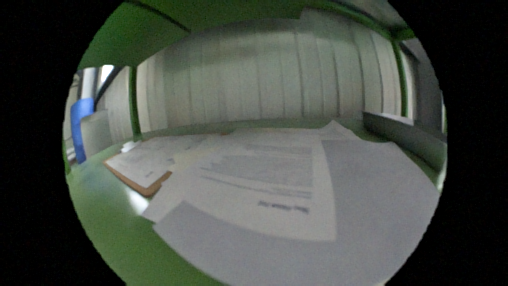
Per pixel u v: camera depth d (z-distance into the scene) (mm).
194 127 430
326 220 56
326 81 576
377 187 64
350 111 607
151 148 214
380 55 409
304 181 97
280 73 596
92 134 336
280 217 66
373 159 106
